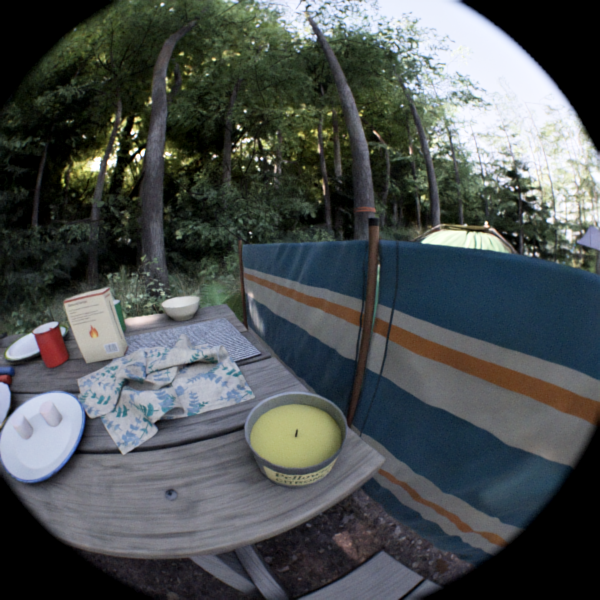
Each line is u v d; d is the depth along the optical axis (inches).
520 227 228.04
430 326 11.74
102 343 11.49
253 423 6.55
